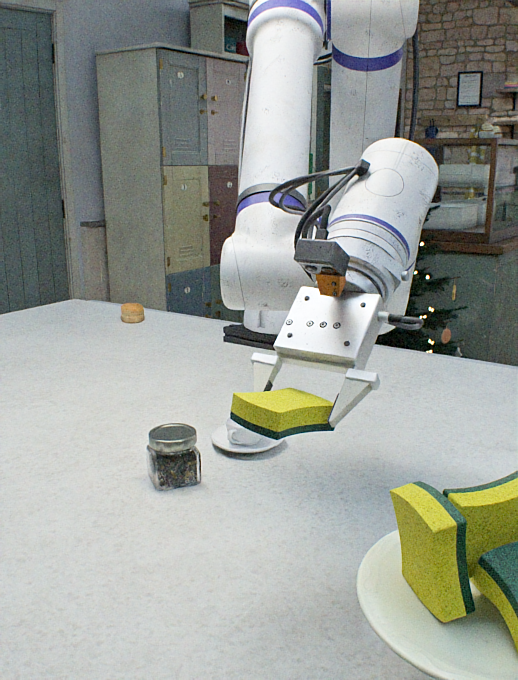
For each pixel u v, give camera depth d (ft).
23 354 5.354
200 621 2.258
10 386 4.602
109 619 2.265
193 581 2.475
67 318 6.557
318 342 2.272
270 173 3.069
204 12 13.644
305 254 2.172
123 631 2.206
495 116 21.921
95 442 3.690
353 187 2.545
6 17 10.724
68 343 5.670
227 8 13.537
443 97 22.714
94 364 5.089
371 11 3.676
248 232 2.949
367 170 2.521
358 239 2.368
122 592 2.411
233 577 2.498
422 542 1.633
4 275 11.482
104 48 12.496
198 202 12.625
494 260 9.726
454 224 10.108
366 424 3.926
